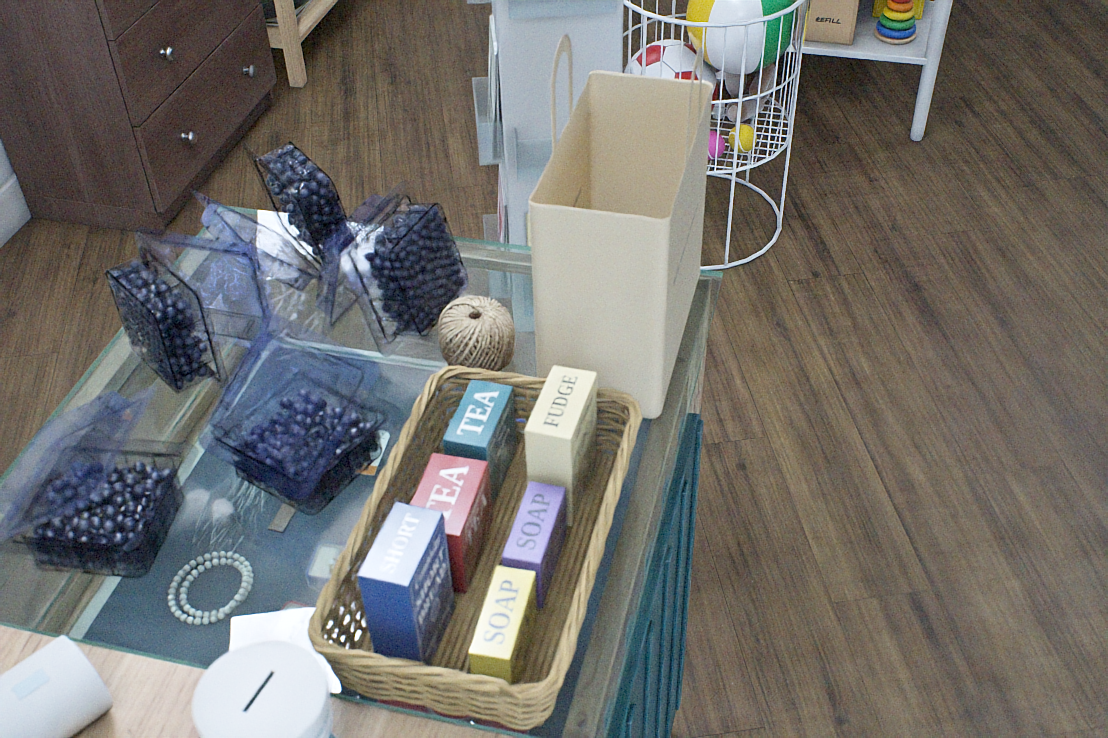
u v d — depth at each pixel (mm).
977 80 3531
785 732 1963
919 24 3279
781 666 2056
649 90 1228
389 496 1044
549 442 1015
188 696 964
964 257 2899
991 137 3298
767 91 2610
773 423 2492
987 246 2930
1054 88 3488
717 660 2068
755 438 2461
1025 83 3513
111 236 3033
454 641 992
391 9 3954
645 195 1312
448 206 3102
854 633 2103
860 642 2089
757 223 3020
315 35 3827
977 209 3046
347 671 934
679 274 1175
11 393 2606
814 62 3631
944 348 2655
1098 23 3783
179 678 977
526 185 1584
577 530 1078
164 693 967
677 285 1172
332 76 3626
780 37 2536
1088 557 2217
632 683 1198
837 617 2129
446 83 3580
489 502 1061
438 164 3251
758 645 2089
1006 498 2328
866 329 2708
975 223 3002
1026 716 1976
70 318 2793
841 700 2005
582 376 1062
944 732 1957
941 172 3174
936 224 3002
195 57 3015
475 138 3346
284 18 3437
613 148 1283
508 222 1632
